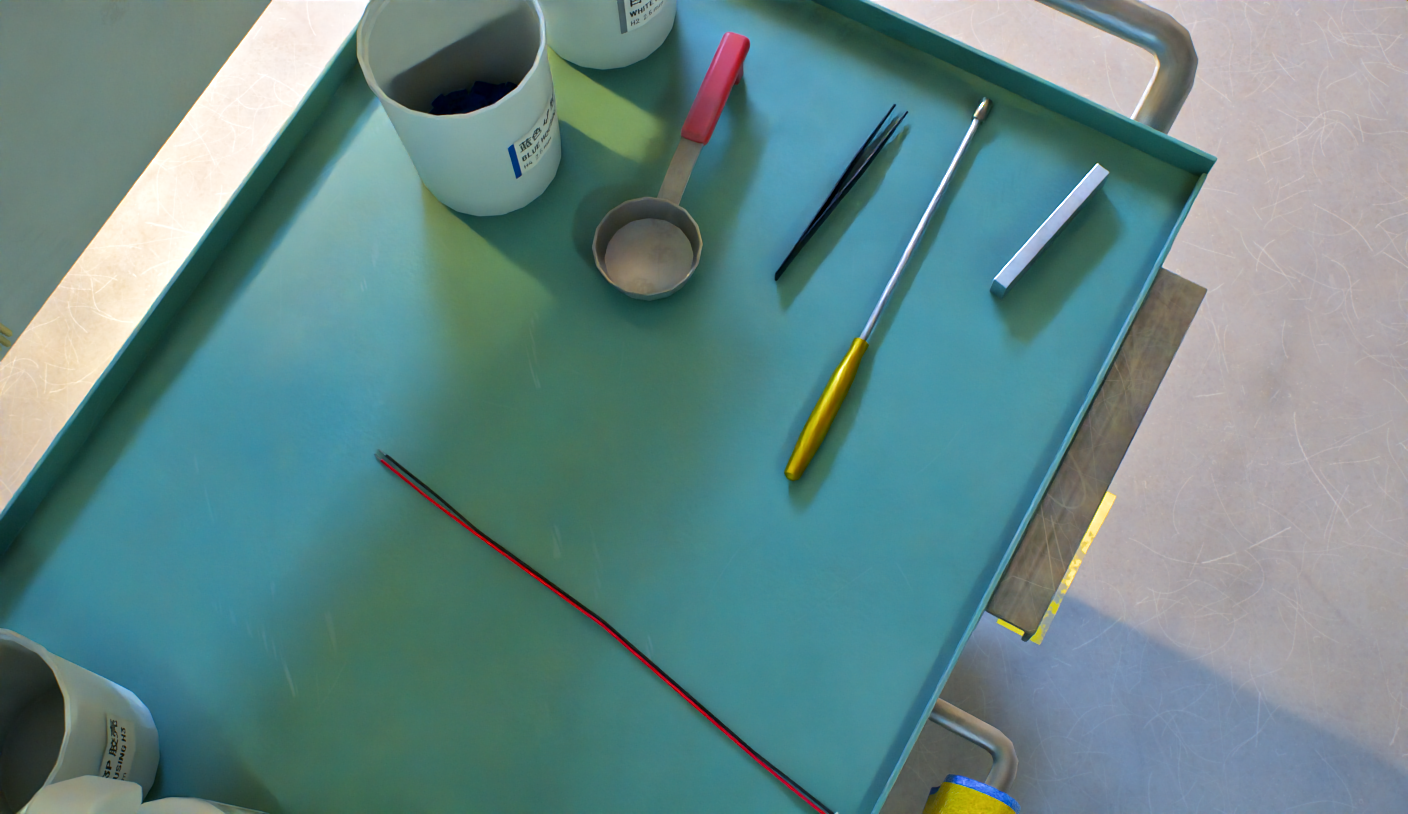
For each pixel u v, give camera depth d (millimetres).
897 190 831
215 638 761
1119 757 1592
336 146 847
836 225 825
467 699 749
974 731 745
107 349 1760
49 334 1767
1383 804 1571
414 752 741
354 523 778
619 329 809
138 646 760
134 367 804
